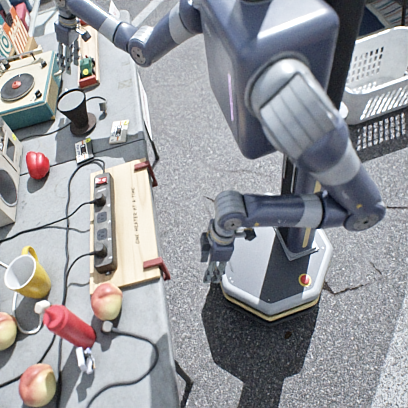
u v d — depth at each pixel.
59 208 1.082
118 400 0.747
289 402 1.309
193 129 2.209
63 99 1.216
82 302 0.891
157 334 0.806
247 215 0.713
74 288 0.918
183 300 1.611
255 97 0.573
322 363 1.356
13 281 0.878
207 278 0.878
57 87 1.402
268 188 1.849
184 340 1.512
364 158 1.826
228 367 1.417
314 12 0.545
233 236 0.767
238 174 1.941
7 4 2.143
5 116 1.286
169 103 2.397
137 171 1.078
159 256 0.931
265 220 0.713
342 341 1.383
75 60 1.293
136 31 1.064
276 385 1.348
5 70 1.432
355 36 0.664
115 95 1.339
